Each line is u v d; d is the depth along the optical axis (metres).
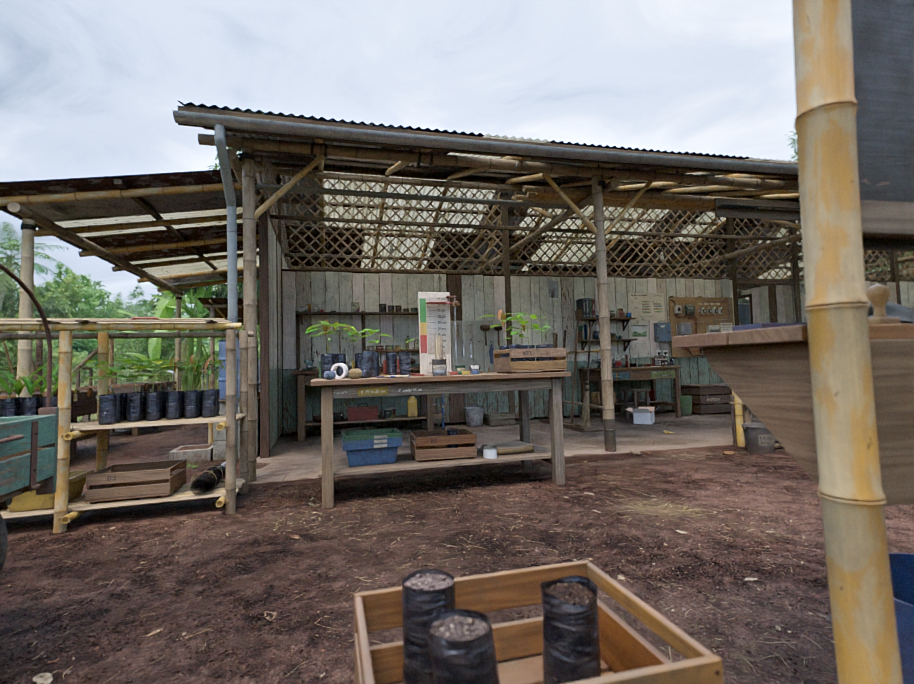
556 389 3.614
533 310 7.640
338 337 6.865
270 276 5.402
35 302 1.779
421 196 5.299
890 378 0.775
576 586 0.802
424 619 0.784
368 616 0.851
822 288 0.722
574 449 5.004
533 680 0.857
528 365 3.558
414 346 7.038
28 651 1.673
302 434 6.121
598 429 6.277
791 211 5.535
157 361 3.311
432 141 4.076
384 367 3.984
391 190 7.791
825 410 0.719
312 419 6.716
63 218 5.384
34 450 1.713
